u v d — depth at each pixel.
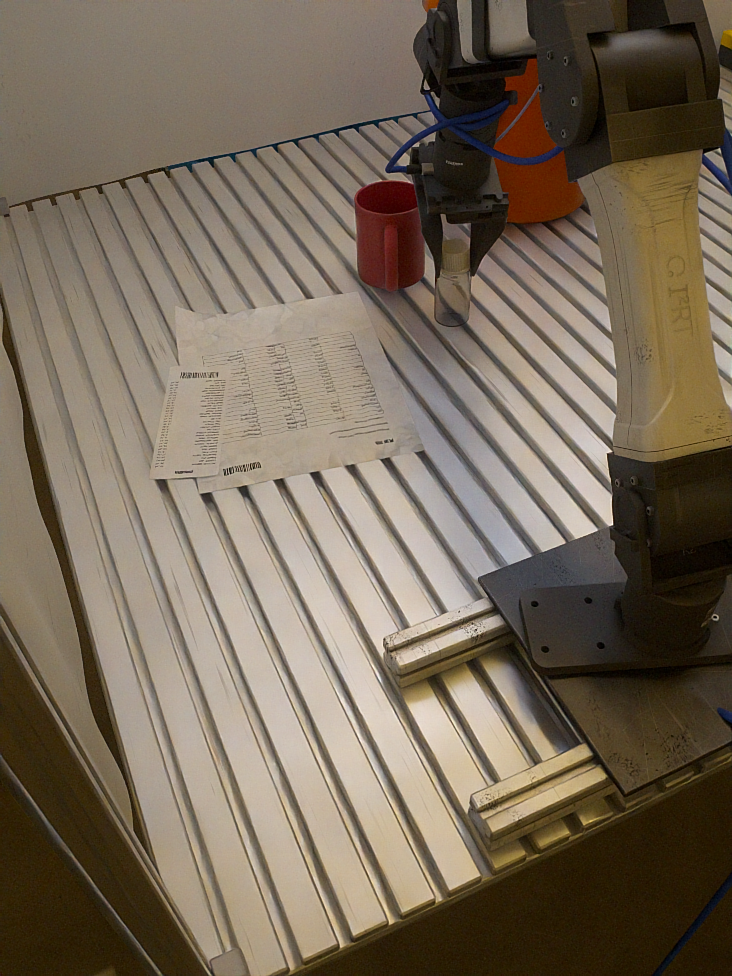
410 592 0.716
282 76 1.245
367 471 0.814
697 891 1.388
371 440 0.843
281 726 0.635
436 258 0.898
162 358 0.946
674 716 0.589
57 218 1.198
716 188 1.170
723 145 0.504
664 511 0.537
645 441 0.537
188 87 1.205
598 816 0.579
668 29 0.509
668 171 0.510
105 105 1.171
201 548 0.756
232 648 0.687
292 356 0.939
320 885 0.566
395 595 0.714
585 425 0.848
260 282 1.043
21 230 1.155
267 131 1.290
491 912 1.381
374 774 0.607
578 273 1.034
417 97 1.352
